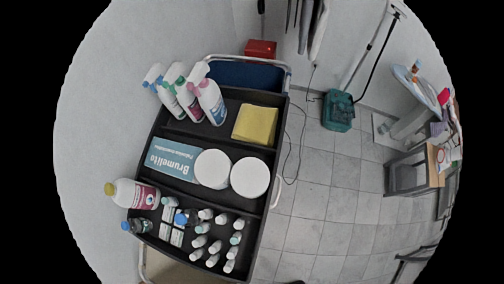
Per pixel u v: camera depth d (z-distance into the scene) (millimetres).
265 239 1334
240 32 1239
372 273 1100
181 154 532
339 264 1202
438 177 710
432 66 647
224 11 906
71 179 208
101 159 358
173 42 577
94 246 252
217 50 1032
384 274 1055
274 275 1213
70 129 200
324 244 1288
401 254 1104
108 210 385
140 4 283
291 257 1267
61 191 131
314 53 729
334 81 1524
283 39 1228
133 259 486
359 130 1635
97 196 334
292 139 1623
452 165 1284
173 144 545
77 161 243
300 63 1443
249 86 975
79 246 131
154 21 407
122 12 226
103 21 161
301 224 1365
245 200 540
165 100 507
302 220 1376
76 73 162
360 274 1125
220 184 465
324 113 1549
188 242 493
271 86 930
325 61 1325
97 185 338
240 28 1196
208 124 634
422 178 1392
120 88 388
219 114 568
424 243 1040
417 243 1090
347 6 730
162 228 494
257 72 844
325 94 1742
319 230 1336
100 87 297
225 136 615
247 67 822
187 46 691
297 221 1375
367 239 1257
